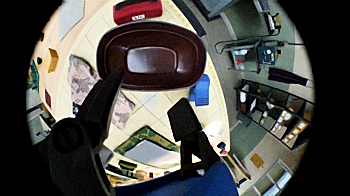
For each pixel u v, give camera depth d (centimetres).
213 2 45.2
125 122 29.7
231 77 133.0
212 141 53.1
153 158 42.0
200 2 53.1
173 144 40.2
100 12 9.9
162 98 29.1
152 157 41.2
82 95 18.0
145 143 33.9
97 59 12.0
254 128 151.8
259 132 130.7
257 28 40.3
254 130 148.2
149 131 32.4
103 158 28.8
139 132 33.0
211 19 76.1
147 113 30.5
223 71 123.7
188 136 6.0
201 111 35.7
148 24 12.0
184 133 6.2
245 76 128.0
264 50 39.0
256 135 133.7
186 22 18.7
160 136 35.3
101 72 14.1
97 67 12.6
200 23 81.4
